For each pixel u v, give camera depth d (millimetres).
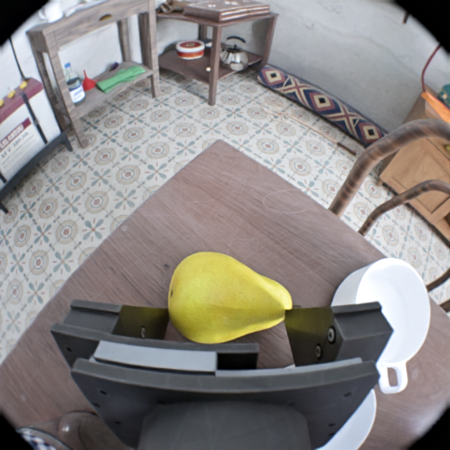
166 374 68
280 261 239
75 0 735
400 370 157
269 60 1590
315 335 114
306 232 255
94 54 1158
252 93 1567
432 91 885
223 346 80
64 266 969
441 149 809
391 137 295
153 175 1203
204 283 157
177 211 254
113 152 1257
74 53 1035
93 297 210
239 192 269
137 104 1449
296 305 210
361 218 1188
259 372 75
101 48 1164
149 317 138
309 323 125
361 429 140
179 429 56
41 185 1141
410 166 1019
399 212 1235
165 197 260
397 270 213
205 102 1482
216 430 55
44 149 1072
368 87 1261
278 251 243
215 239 244
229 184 273
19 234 1008
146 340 81
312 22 1140
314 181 1262
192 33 1652
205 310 153
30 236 1010
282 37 1367
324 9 1008
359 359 74
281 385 64
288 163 1299
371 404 145
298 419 65
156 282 222
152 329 142
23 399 150
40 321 191
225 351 78
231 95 1536
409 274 203
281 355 201
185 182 270
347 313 95
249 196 268
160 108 1435
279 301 184
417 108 949
